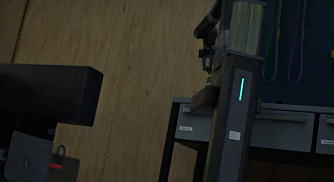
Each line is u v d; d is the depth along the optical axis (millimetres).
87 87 812
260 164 2852
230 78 1969
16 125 766
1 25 4236
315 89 2813
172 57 3334
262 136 2360
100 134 3423
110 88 3495
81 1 3868
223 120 1930
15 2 4237
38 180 821
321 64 2837
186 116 2576
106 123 3426
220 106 1956
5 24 4215
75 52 3742
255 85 1987
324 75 2811
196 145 2611
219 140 1914
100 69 3585
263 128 2369
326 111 2252
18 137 773
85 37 3739
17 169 774
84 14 3813
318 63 2848
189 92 3200
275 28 3035
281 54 2970
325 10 2917
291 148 2279
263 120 2381
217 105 1981
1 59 4109
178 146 3126
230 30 2085
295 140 2281
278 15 2970
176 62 3308
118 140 3342
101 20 3715
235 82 1967
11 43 4107
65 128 3579
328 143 2206
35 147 811
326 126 2232
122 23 3614
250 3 2067
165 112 3238
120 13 3650
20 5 4194
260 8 2072
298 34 2955
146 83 3369
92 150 3416
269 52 3009
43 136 825
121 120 3376
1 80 898
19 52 4029
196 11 3351
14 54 4051
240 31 2033
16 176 773
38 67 863
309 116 2282
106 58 3588
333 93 2758
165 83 3301
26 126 786
